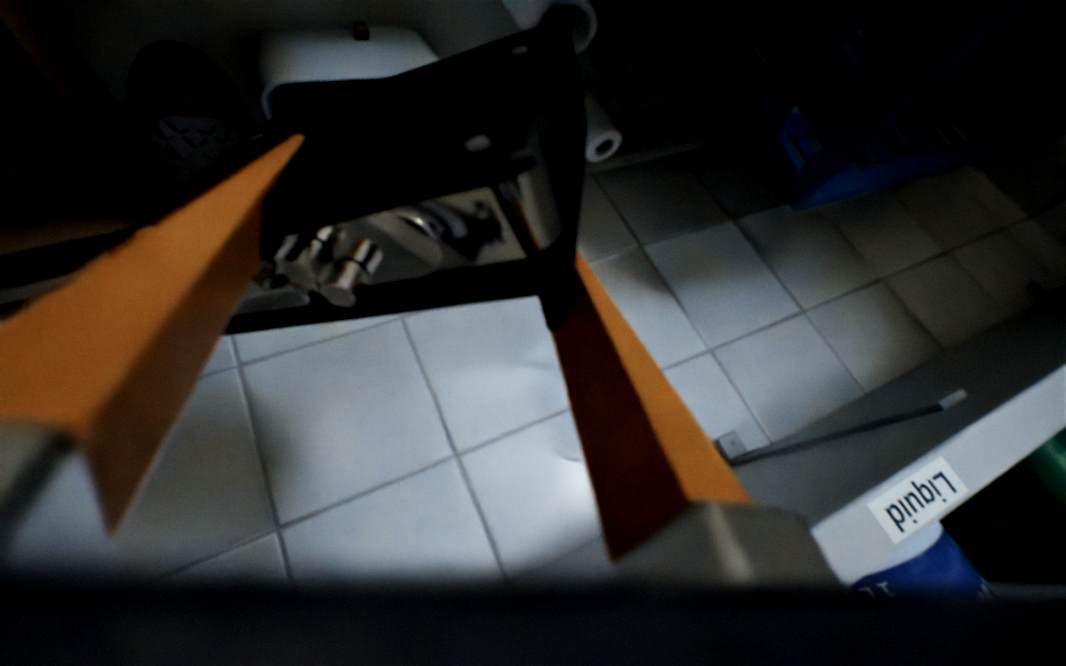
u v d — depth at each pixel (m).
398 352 0.432
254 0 0.311
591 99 0.500
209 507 0.349
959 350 0.486
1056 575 0.265
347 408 0.400
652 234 0.557
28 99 0.305
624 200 0.575
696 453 0.064
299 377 0.406
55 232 0.337
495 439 0.412
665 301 0.513
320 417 0.393
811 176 0.361
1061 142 0.653
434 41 0.390
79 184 0.357
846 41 0.330
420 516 0.371
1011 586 0.285
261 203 0.073
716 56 0.554
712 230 0.577
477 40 0.406
